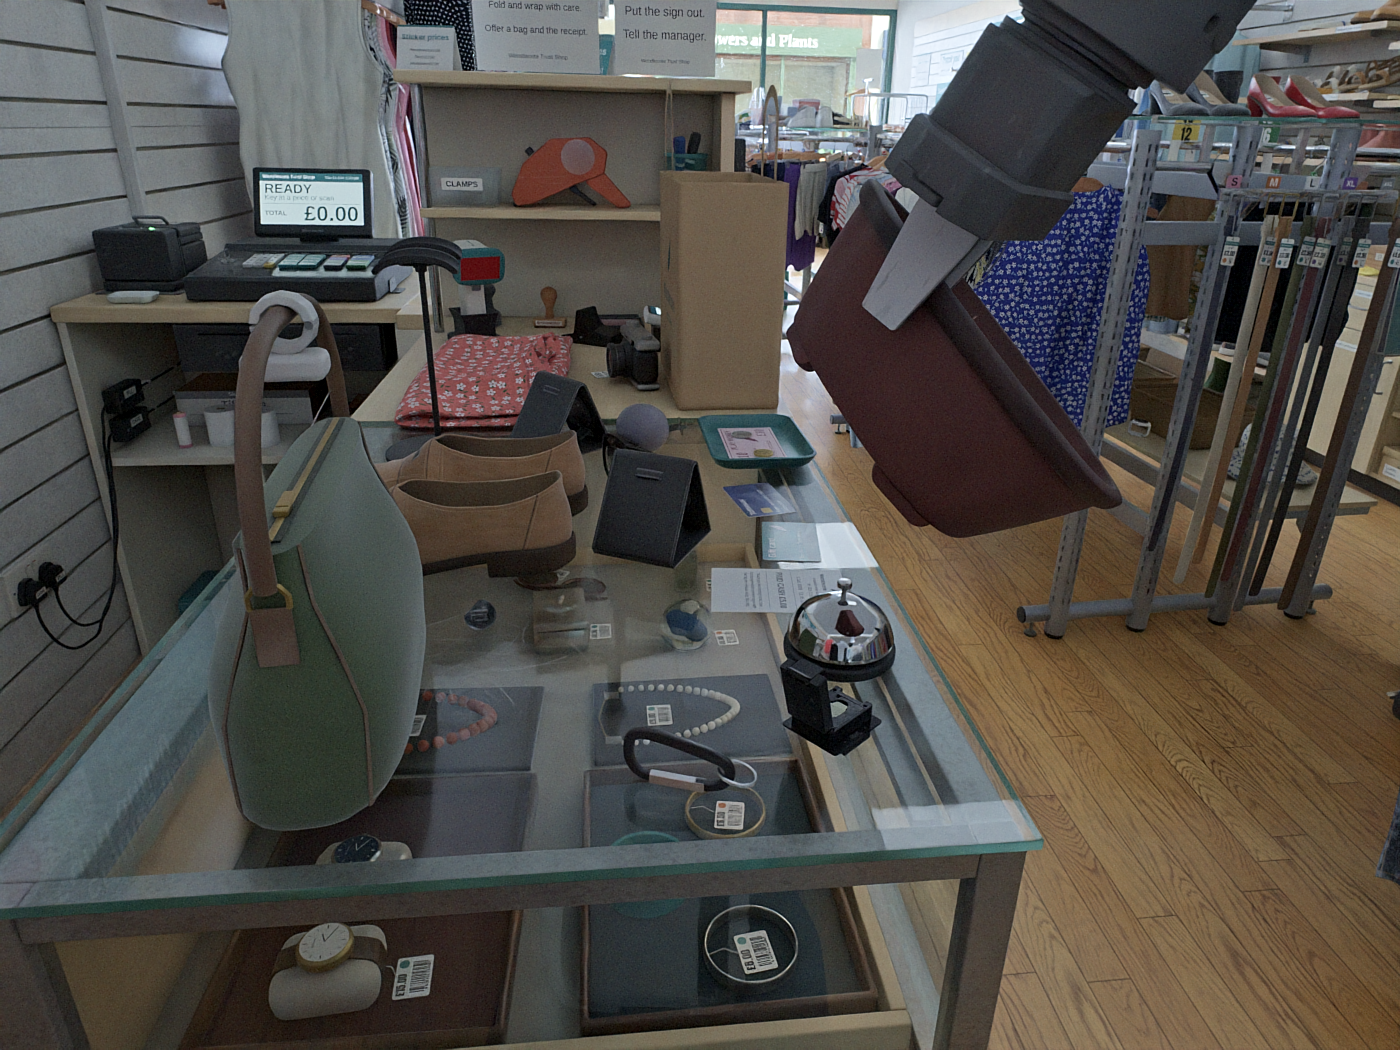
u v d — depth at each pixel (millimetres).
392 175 2663
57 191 1858
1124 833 1798
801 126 5216
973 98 352
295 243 2107
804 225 5081
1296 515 2541
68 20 1910
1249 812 1861
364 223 2117
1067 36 343
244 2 2393
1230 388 2180
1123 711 2178
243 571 461
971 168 342
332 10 2413
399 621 557
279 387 2180
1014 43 341
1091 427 2248
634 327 1402
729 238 1175
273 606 459
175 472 2275
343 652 489
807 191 5021
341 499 543
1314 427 3765
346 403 662
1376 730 2128
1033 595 2714
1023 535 3117
